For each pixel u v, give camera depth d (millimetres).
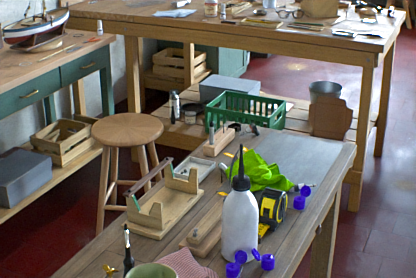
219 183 1475
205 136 3044
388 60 3108
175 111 3228
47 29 2592
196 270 1111
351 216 2758
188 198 1385
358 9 3056
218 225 1266
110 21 3029
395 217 2733
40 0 3008
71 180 3126
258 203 1273
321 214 1357
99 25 2807
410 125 3740
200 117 3277
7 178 2456
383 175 3125
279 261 1170
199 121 3225
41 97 2428
